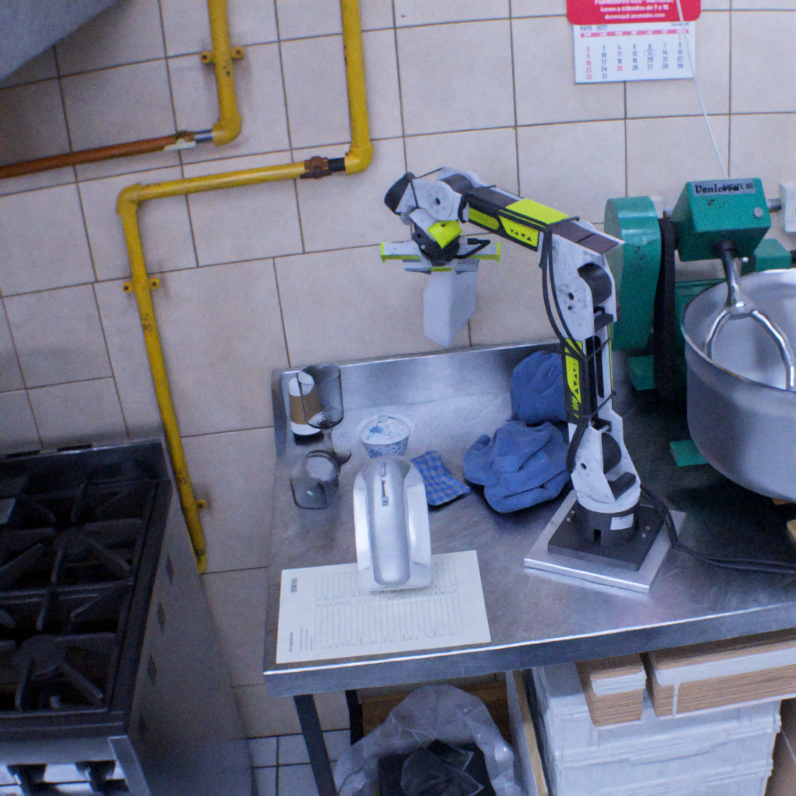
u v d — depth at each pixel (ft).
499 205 4.669
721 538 5.360
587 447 5.041
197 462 6.902
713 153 6.313
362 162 5.855
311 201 6.122
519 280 6.578
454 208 4.897
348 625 4.926
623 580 5.049
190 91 5.664
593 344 4.965
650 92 6.063
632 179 6.335
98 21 5.354
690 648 5.288
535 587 5.110
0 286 6.055
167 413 6.492
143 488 5.989
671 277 5.781
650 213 5.579
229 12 5.467
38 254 5.998
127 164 5.818
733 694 5.424
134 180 5.877
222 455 6.903
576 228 4.689
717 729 5.814
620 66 5.925
